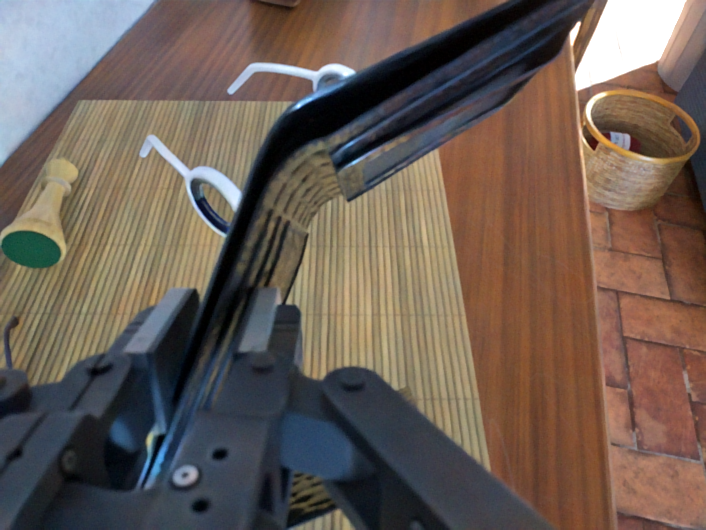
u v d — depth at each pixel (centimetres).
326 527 21.7
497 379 26.5
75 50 41.2
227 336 13.3
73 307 28.2
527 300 29.6
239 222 12.2
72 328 27.3
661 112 146.2
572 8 13.0
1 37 34.0
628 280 129.1
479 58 12.8
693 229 140.4
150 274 29.6
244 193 11.9
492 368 26.9
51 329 27.3
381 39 46.9
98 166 35.1
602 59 193.0
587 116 138.1
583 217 33.7
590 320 28.8
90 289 28.9
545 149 37.9
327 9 50.2
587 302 29.6
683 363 115.2
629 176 134.5
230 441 7.3
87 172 34.8
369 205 33.4
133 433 10.2
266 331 11.6
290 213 15.6
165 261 30.2
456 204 34.2
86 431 8.0
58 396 9.1
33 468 6.8
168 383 11.7
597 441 24.6
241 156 36.1
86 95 40.7
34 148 36.7
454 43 12.5
